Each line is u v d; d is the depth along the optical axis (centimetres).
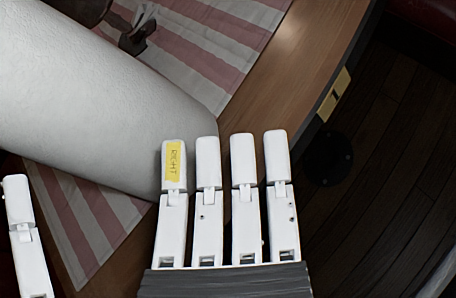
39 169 59.5
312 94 27.8
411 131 68.4
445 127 59.2
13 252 17.2
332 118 91.1
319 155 78.5
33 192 58.7
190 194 34.6
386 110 76.7
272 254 15.2
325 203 84.6
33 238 17.8
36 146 26.3
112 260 39.8
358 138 82.2
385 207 69.0
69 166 29.0
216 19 40.3
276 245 15.3
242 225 16.8
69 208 49.4
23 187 19.6
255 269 13.4
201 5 43.1
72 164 28.6
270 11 34.1
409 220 61.7
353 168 80.8
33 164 61.6
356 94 86.3
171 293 13.5
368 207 73.2
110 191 44.3
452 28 36.3
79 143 26.8
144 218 38.7
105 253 40.8
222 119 35.3
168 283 14.2
